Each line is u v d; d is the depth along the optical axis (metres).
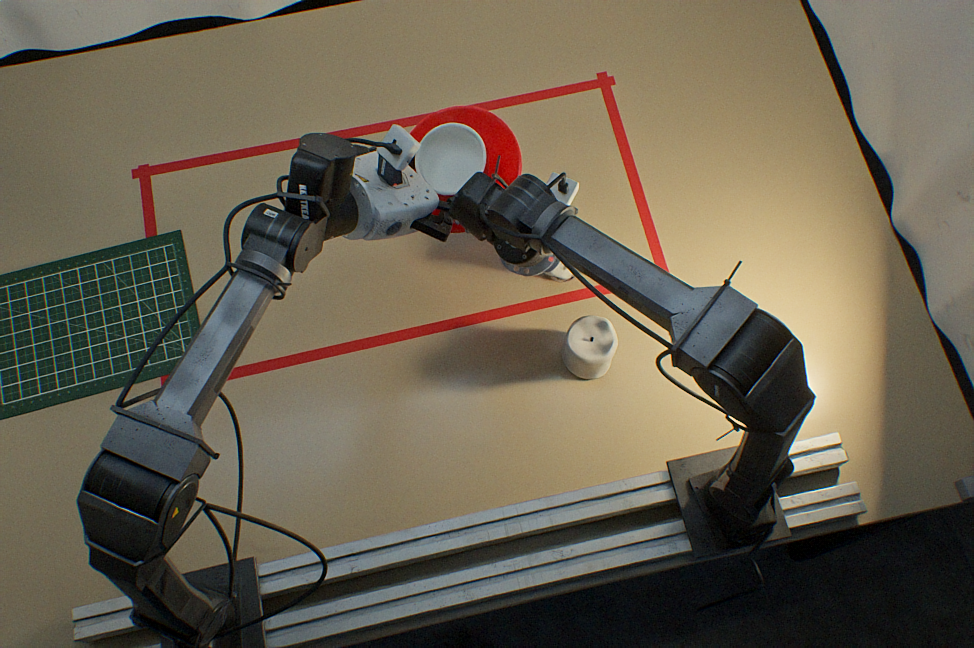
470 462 1.320
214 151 1.495
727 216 1.441
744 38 1.548
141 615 1.074
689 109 1.505
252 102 1.525
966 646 1.979
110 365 1.376
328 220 1.005
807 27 1.552
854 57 1.477
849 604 2.010
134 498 0.844
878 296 1.393
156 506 0.841
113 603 1.227
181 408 0.868
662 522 1.288
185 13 1.569
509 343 1.379
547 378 1.359
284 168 1.483
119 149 1.499
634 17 1.566
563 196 1.143
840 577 2.028
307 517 1.299
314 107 1.520
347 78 1.537
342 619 1.221
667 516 1.290
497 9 1.577
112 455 0.860
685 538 1.247
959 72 1.232
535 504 1.258
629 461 1.317
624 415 1.339
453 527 1.250
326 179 0.962
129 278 1.421
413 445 1.330
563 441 1.328
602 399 1.347
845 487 1.260
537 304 1.398
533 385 1.356
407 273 1.419
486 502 1.301
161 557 0.883
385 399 1.353
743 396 0.869
